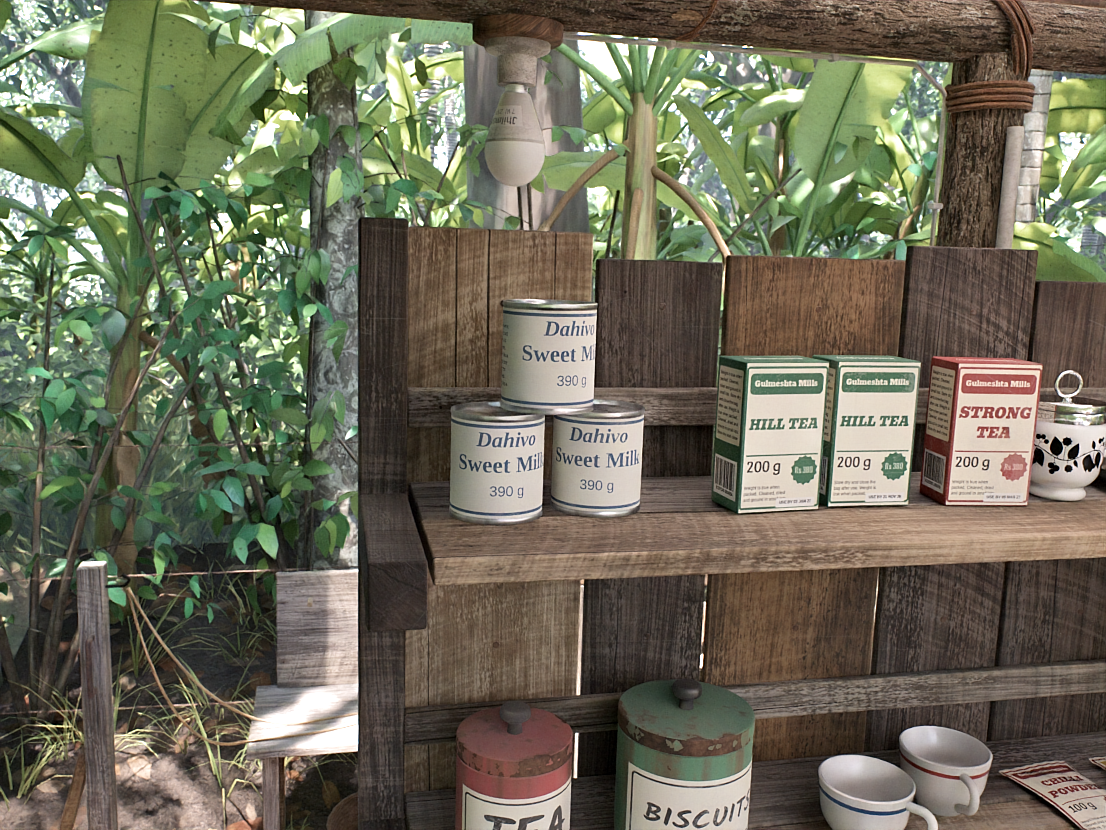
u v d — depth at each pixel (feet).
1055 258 13.637
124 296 12.940
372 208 12.085
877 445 2.737
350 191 11.265
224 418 11.884
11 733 11.318
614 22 3.122
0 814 10.227
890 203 24.295
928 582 3.346
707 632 3.201
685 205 13.997
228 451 12.922
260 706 9.296
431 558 2.215
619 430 2.532
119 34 10.673
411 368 2.853
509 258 2.863
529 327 2.434
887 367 2.707
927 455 2.896
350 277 12.368
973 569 3.376
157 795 10.626
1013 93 3.372
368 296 2.661
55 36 12.082
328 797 10.793
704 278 3.000
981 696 3.418
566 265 2.902
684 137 89.150
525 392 2.462
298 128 25.155
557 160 13.810
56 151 11.506
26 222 96.313
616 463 2.544
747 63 43.264
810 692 3.268
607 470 2.540
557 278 2.903
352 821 9.930
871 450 2.736
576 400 2.477
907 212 25.908
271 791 8.637
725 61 43.649
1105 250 25.866
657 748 2.633
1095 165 38.072
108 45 10.847
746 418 2.593
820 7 3.210
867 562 2.414
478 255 2.842
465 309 2.859
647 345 2.996
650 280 2.965
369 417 2.713
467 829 2.618
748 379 2.577
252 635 13.295
